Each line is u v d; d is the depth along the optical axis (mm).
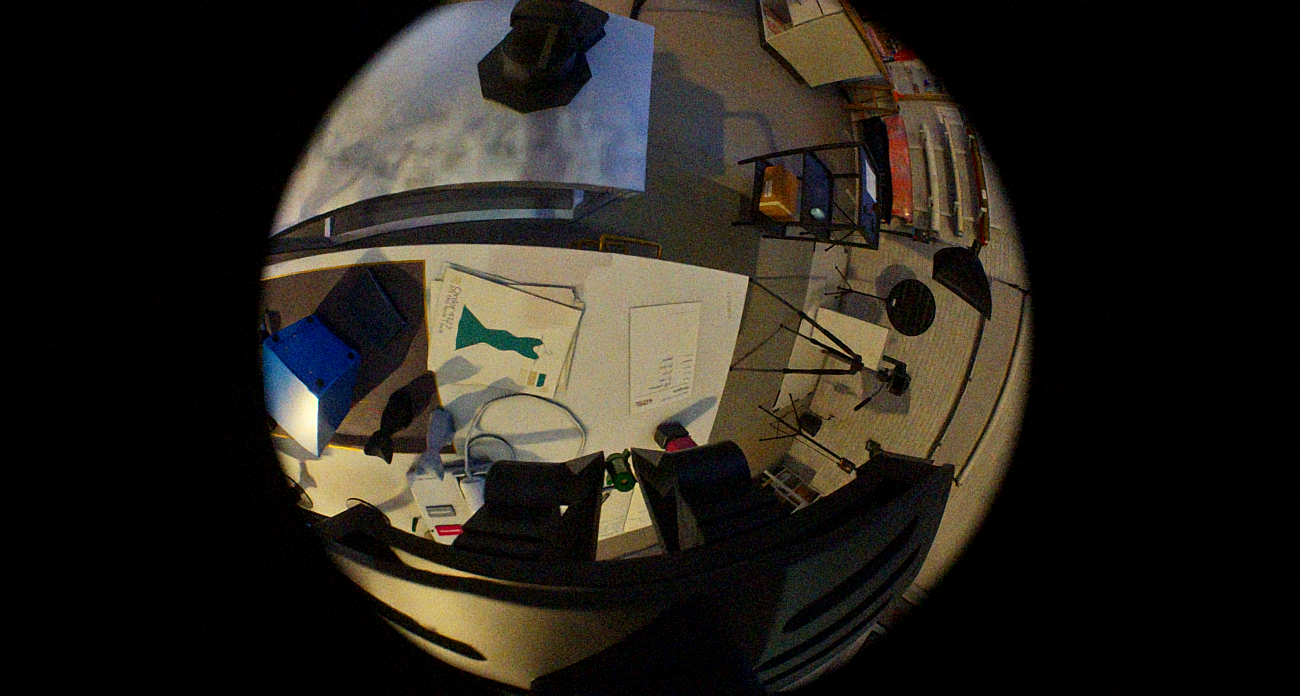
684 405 502
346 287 160
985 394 801
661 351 428
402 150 200
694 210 1216
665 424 493
